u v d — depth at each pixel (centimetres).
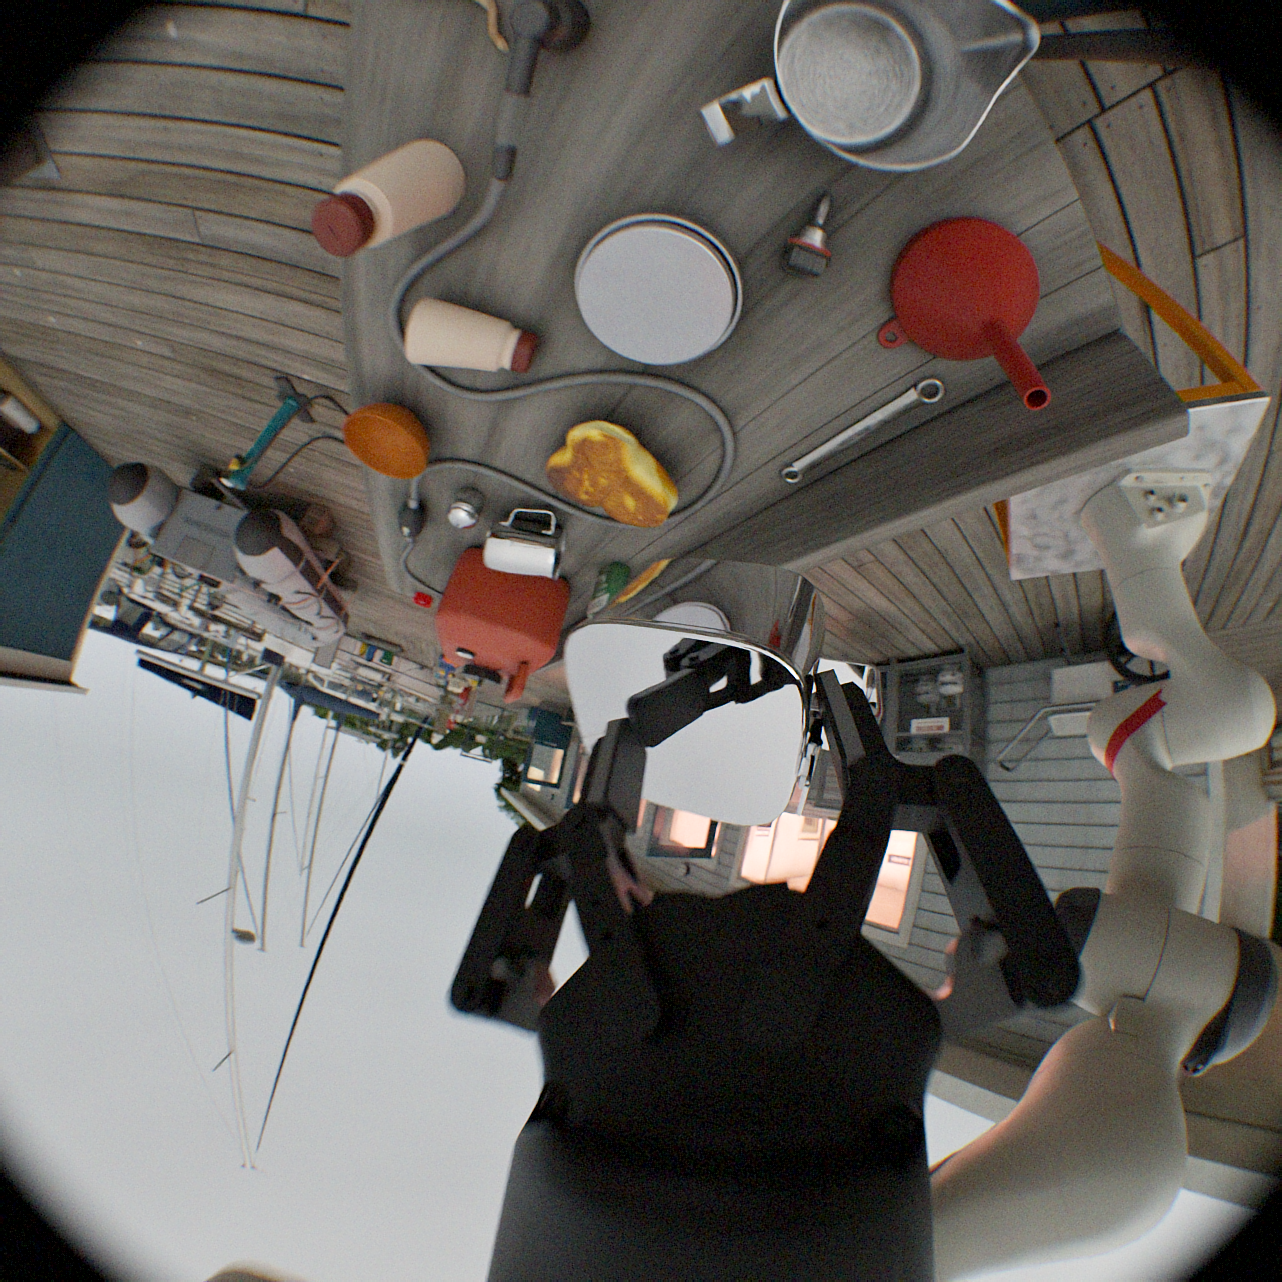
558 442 41.5
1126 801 23.3
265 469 168.9
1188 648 20.2
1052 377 16.3
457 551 73.8
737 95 5.8
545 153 12.6
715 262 17.7
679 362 26.3
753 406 31.9
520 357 26.7
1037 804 181.6
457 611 64.5
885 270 16.4
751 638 11.1
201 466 157.8
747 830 416.0
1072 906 17.9
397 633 572.2
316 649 622.8
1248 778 155.9
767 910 6.9
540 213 16.8
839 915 5.7
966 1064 125.0
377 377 32.2
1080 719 164.4
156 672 526.9
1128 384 11.1
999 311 12.3
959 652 234.4
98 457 126.9
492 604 67.1
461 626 65.6
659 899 8.1
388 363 30.4
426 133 10.0
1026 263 10.5
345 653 723.5
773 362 26.8
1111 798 138.2
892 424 28.8
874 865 6.2
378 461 41.4
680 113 9.8
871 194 11.9
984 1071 113.4
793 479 39.2
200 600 500.0
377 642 710.9
